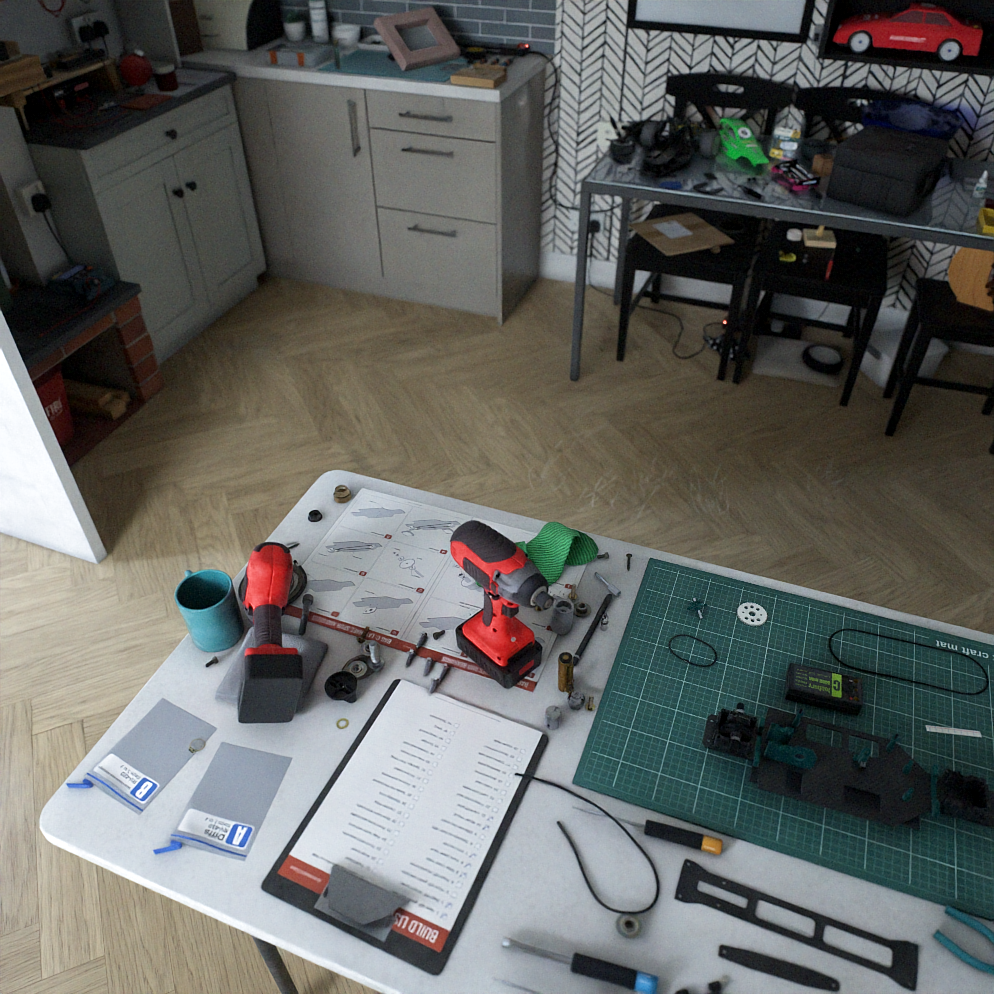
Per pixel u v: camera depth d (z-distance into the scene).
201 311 3.215
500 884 0.943
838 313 3.285
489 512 1.417
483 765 1.053
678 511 2.510
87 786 1.032
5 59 2.254
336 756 1.068
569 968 0.874
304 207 3.334
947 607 2.214
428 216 3.156
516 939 0.897
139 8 2.987
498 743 1.077
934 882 0.934
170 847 0.968
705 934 0.899
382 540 1.363
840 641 1.198
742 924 0.906
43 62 2.803
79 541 2.304
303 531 1.384
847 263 2.763
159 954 1.571
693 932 0.901
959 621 2.177
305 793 1.029
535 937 0.899
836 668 1.162
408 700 1.128
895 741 1.006
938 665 1.164
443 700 1.128
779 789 0.988
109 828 0.994
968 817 0.952
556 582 1.291
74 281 2.645
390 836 0.983
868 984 0.858
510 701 1.130
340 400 2.963
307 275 3.621
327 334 3.309
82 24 2.871
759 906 0.921
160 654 2.115
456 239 3.175
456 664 1.175
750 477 2.628
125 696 2.019
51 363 2.516
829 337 3.270
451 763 1.056
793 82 2.851
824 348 3.075
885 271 2.719
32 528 2.360
